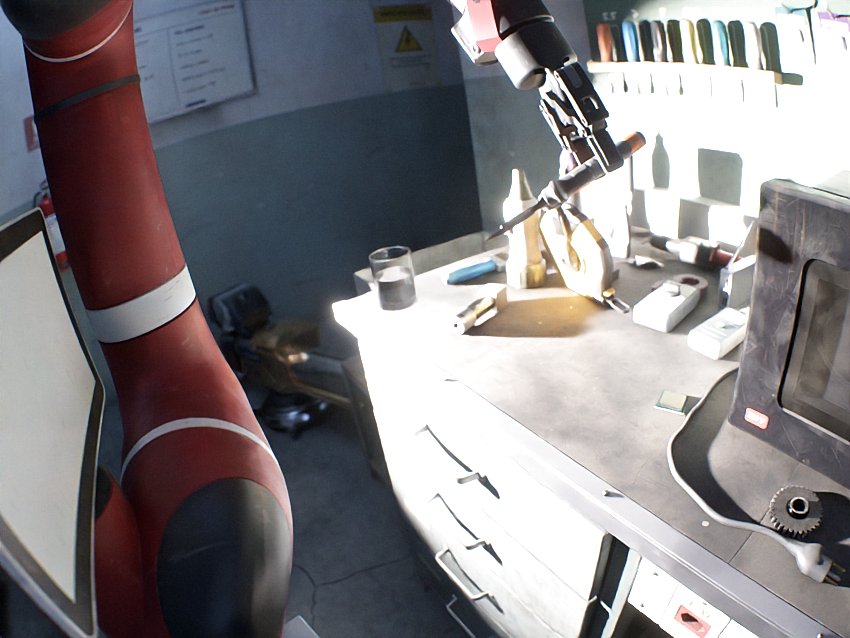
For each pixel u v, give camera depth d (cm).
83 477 22.6
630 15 86.9
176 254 38.2
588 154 48.8
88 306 34.7
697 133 87.3
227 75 227.7
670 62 84.6
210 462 29.0
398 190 307.4
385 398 91.1
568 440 52.2
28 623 108.2
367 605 128.4
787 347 36.7
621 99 101.2
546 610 63.5
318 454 195.6
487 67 138.2
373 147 288.8
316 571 141.8
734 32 67.1
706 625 34.7
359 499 170.1
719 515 36.8
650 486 43.5
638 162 106.7
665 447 47.8
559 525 53.1
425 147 306.6
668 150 97.6
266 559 26.7
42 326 23.6
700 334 61.3
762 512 35.9
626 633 72.5
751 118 73.7
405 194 310.9
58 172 29.6
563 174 101.1
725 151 84.2
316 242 291.0
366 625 121.8
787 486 36.6
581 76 38.2
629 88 97.7
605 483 45.3
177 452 29.0
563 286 88.0
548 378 63.4
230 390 40.3
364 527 157.6
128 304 34.7
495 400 61.0
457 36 46.5
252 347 204.2
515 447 54.0
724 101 77.6
